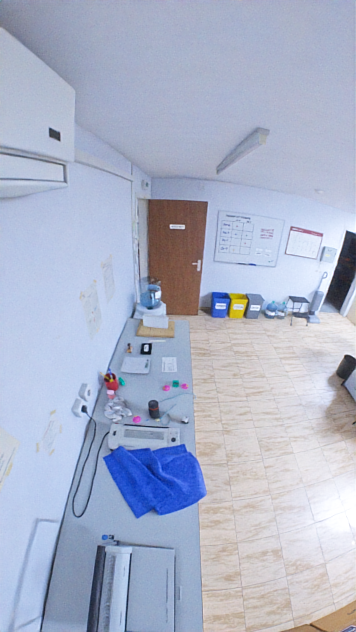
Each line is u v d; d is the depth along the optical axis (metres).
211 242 3.169
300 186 1.807
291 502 1.137
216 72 0.293
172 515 0.601
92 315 1.069
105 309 1.286
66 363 0.778
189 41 0.188
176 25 0.144
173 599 0.283
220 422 1.902
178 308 3.594
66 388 0.763
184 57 0.242
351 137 0.436
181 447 0.824
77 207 0.765
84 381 0.954
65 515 0.526
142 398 1.147
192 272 3.230
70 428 0.755
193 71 0.296
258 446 1.648
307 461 1.446
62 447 0.661
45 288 0.617
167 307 3.573
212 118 0.593
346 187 1.193
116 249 1.429
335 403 2.008
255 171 1.564
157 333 1.701
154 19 0.127
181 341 1.642
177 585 0.337
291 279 3.517
